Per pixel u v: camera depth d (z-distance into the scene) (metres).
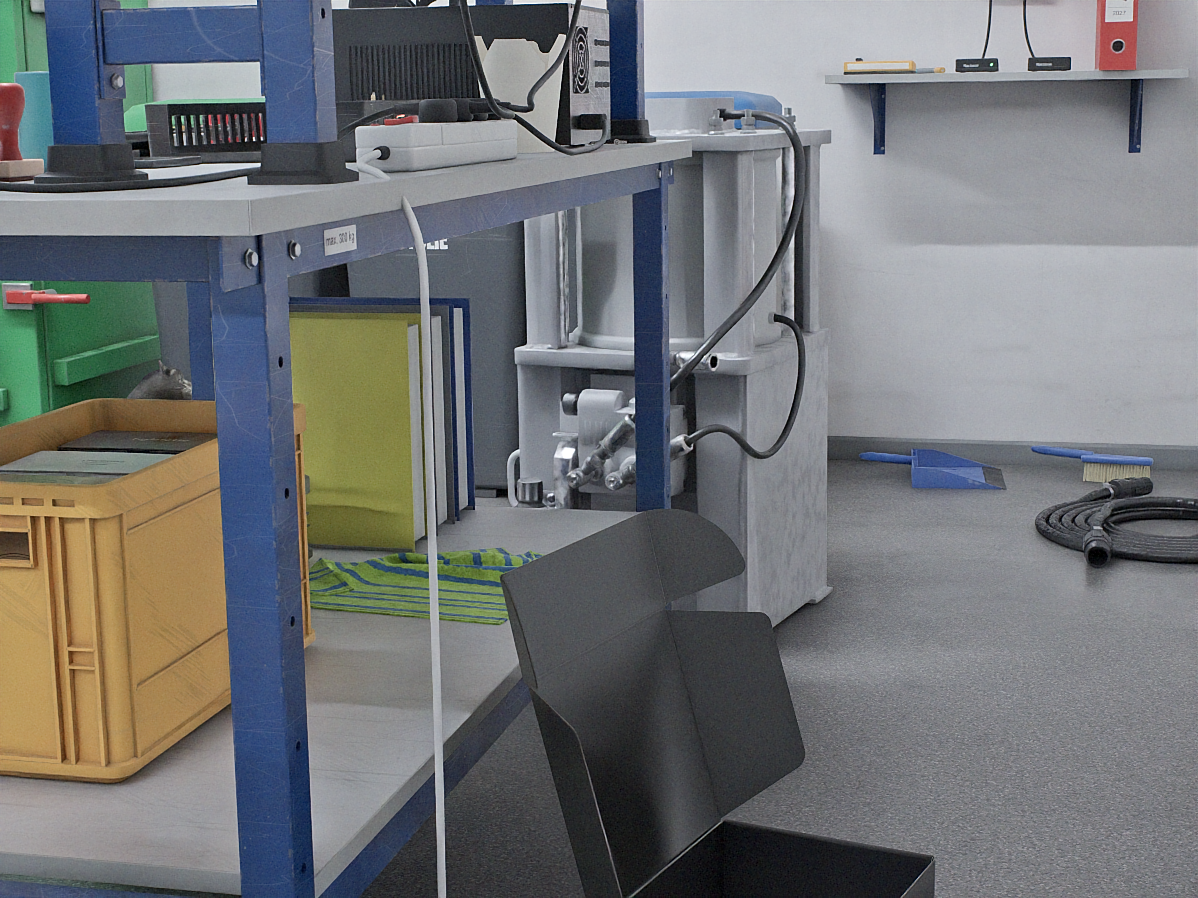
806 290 3.366
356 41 2.416
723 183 3.030
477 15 2.373
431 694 1.982
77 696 1.720
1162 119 4.468
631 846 1.942
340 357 2.577
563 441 3.185
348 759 1.790
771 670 2.130
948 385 4.698
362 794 1.700
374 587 2.411
